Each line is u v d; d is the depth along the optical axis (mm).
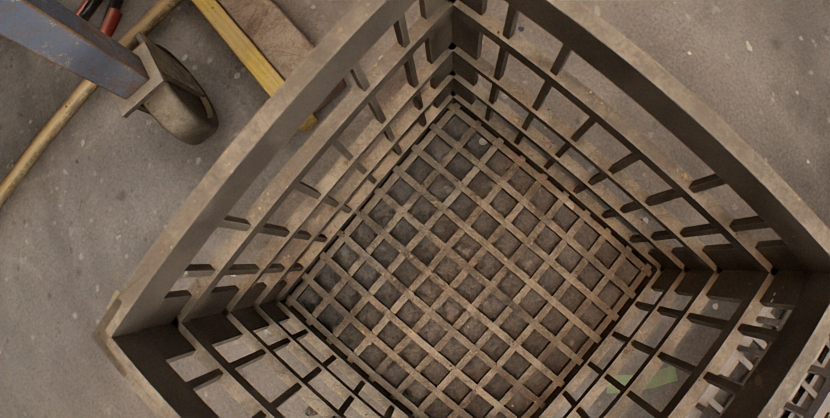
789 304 256
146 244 560
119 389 540
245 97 574
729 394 496
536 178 529
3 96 608
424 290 534
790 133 528
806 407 484
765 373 228
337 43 245
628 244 510
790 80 536
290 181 320
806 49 540
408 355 526
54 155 586
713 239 520
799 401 476
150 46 431
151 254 238
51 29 277
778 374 217
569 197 534
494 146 537
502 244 535
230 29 534
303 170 323
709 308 511
